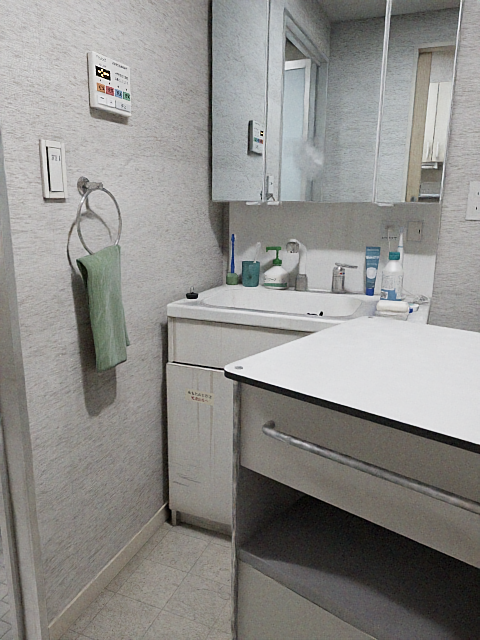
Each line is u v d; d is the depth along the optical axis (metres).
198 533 1.682
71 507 1.276
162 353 1.623
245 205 1.866
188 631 1.298
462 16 1.513
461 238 1.644
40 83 1.041
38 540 1.165
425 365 0.671
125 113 1.282
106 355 1.226
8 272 1.005
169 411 1.600
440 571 0.673
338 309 1.689
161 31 1.430
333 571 0.671
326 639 0.639
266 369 0.647
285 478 0.635
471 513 0.489
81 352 1.250
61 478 1.229
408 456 0.522
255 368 0.650
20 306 1.053
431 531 0.520
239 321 1.444
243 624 0.737
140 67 1.355
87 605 1.370
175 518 1.709
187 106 1.609
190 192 1.686
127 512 1.526
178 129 1.572
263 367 0.654
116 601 1.392
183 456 1.617
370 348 0.747
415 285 1.695
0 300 1.020
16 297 1.030
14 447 1.100
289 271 1.856
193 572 1.505
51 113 1.078
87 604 1.370
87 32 1.154
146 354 1.534
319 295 1.715
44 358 1.133
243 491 0.701
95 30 1.178
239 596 0.732
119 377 1.414
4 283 1.006
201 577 1.485
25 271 1.056
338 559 0.693
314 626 0.648
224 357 1.500
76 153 1.161
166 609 1.367
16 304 1.032
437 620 0.594
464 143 1.583
